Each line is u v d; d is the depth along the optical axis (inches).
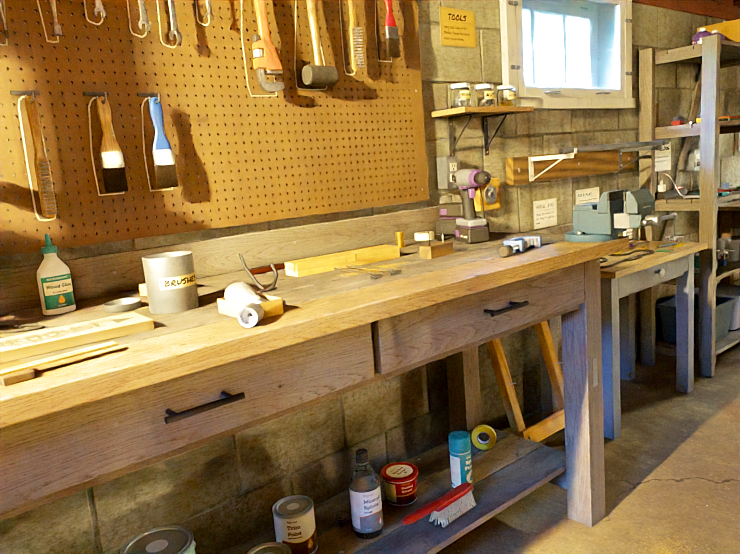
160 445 41.14
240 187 70.22
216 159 68.12
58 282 54.01
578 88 110.66
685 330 115.12
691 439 98.69
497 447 85.32
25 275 57.22
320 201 77.35
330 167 77.92
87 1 58.72
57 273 53.93
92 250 61.72
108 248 62.68
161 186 62.54
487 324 61.76
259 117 71.05
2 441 35.25
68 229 59.17
